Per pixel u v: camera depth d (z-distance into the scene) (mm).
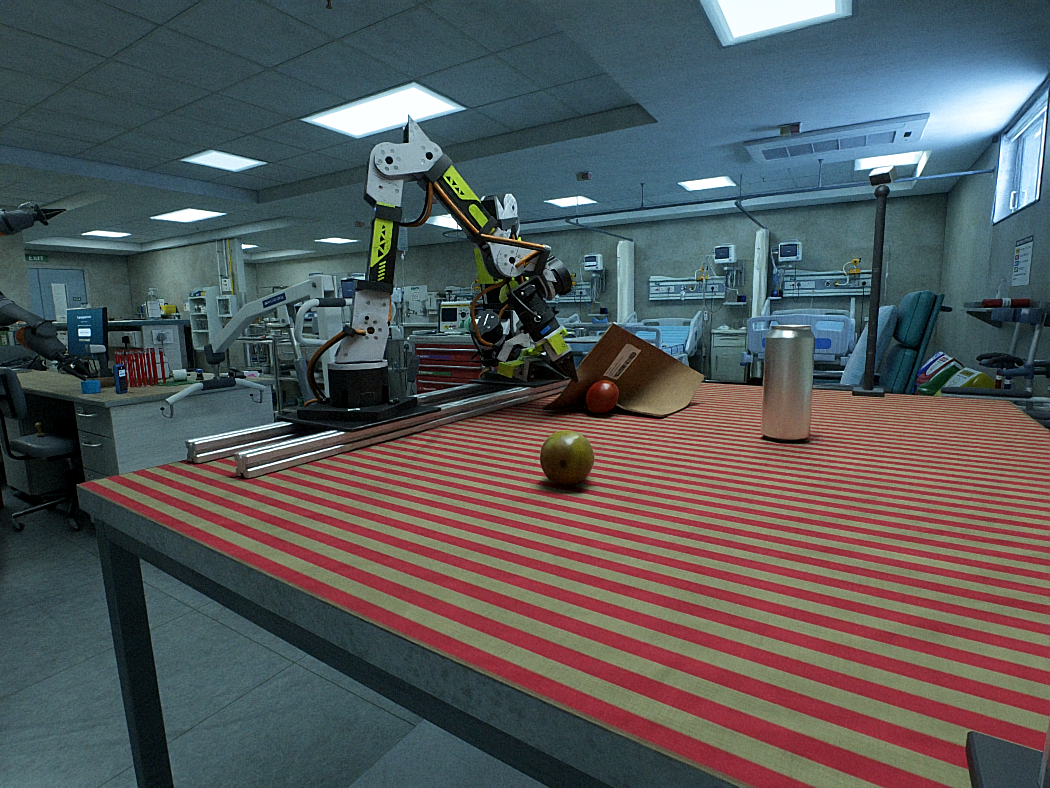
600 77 3348
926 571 388
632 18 2386
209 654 1707
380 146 806
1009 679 273
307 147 4632
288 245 9987
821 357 5184
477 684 293
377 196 814
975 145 4335
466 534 473
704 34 2534
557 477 575
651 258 8098
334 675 1602
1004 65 2861
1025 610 334
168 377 3052
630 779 245
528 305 931
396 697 352
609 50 2685
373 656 343
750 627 326
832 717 252
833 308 6937
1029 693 262
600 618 340
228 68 3098
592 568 406
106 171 4908
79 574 2251
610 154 4520
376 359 841
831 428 850
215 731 1384
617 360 1003
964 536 445
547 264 928
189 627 1858
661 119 3691
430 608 355
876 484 580
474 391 1208
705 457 701
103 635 1811
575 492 576
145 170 5183
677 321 7861
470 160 4625
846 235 6751
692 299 7864
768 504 529
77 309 3214
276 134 4273
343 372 818
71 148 4444
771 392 765
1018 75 2987
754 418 938
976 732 225
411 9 2539
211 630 1839
